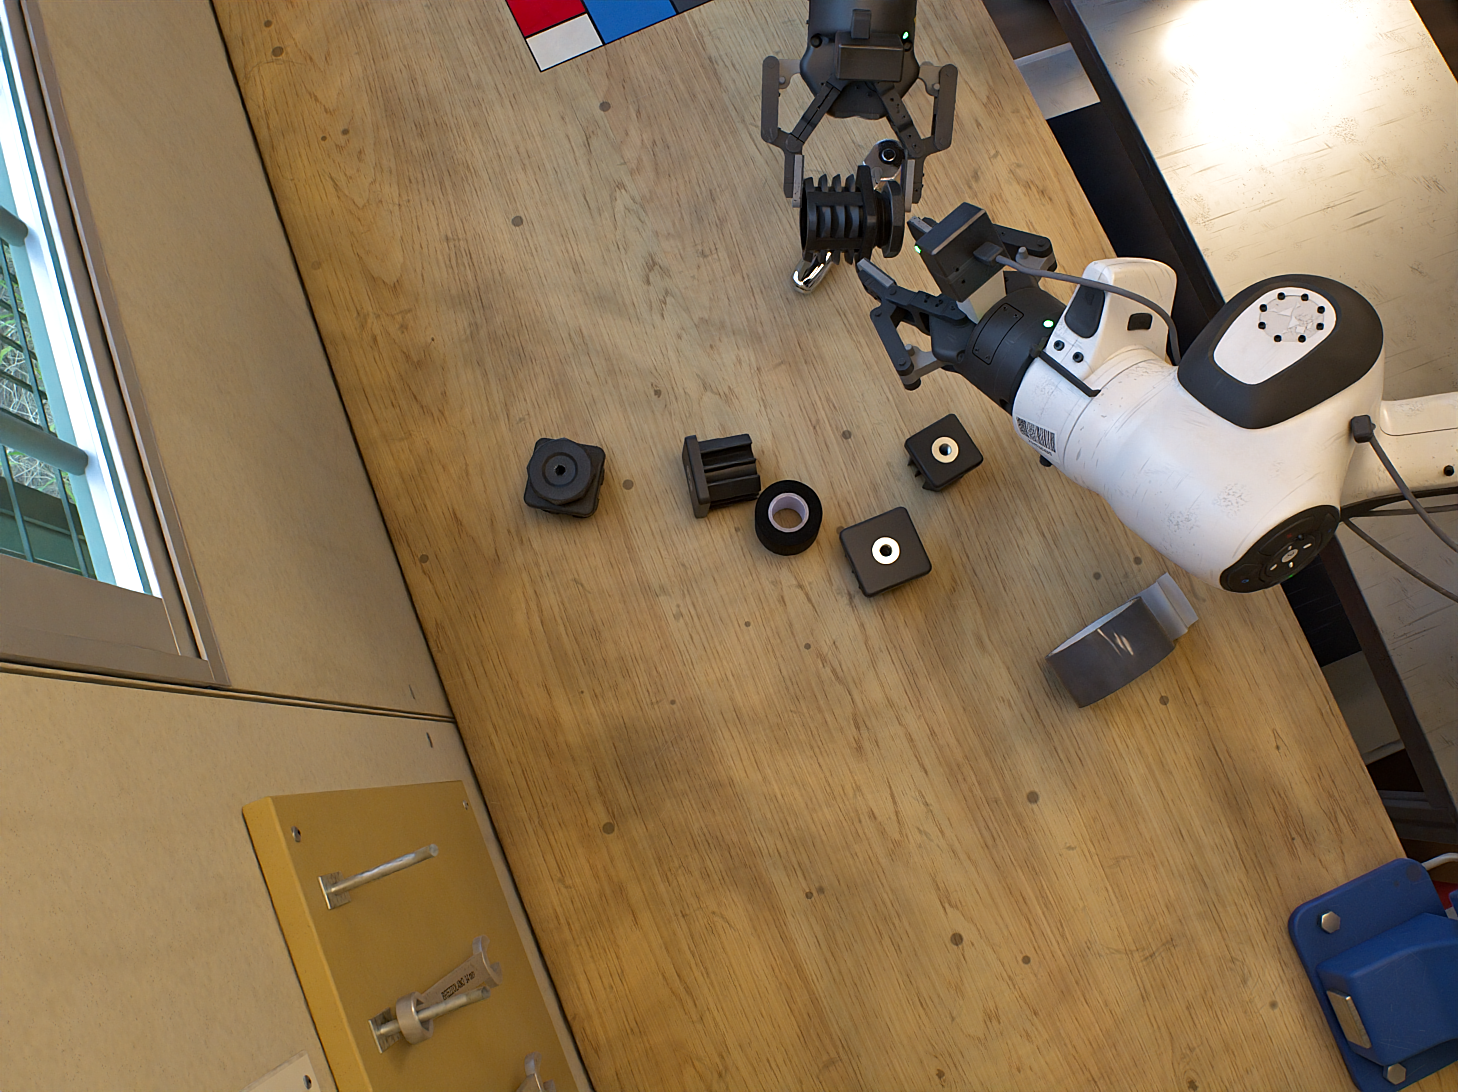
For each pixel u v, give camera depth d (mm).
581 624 1017
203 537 620
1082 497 1031
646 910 971
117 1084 358
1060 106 1917
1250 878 968
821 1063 946
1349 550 1192
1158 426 641
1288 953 955
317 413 968
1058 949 960
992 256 689
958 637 1010
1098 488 683
